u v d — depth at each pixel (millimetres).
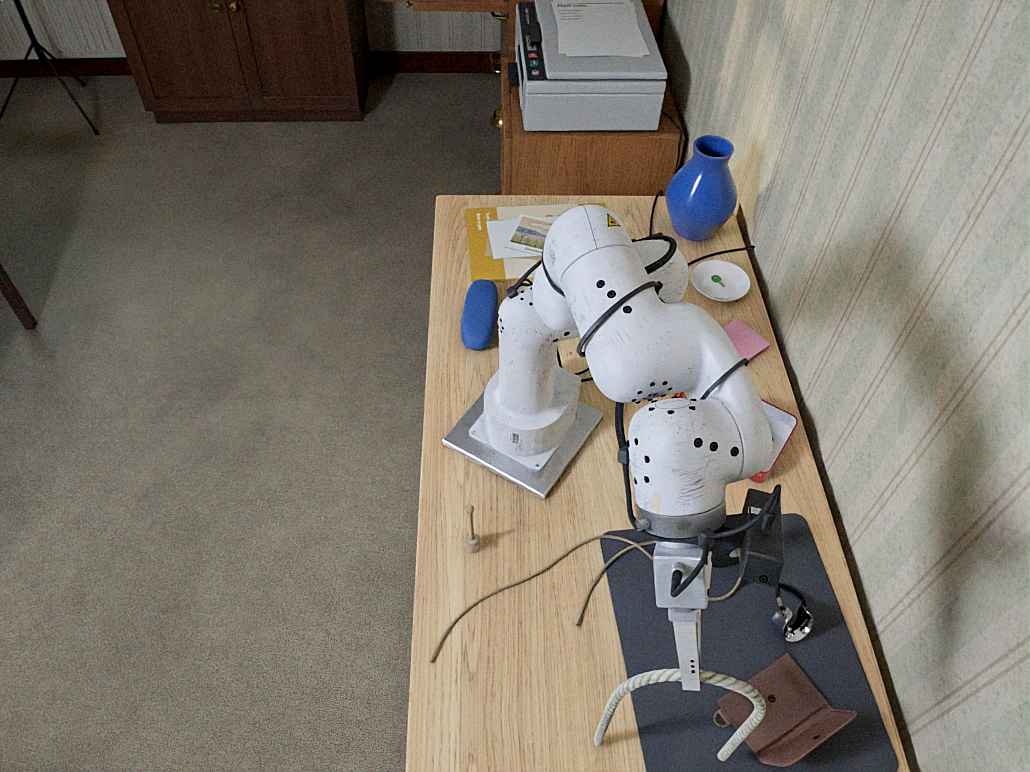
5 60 3220
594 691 980
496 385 1178
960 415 864
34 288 2471
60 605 1805
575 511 1145
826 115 1200
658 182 2095
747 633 1029
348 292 2486
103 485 2016
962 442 860
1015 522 769
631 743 941
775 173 1419
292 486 2029
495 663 1000
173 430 2132
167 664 1726
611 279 699
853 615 1050
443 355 1331
